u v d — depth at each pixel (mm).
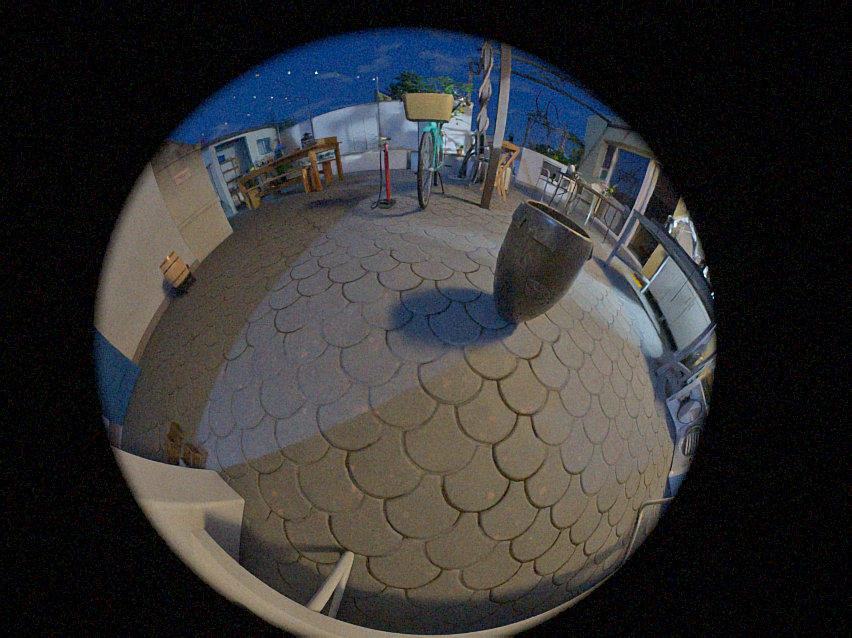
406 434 463
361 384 540
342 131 2454
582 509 251
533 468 380
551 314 688
